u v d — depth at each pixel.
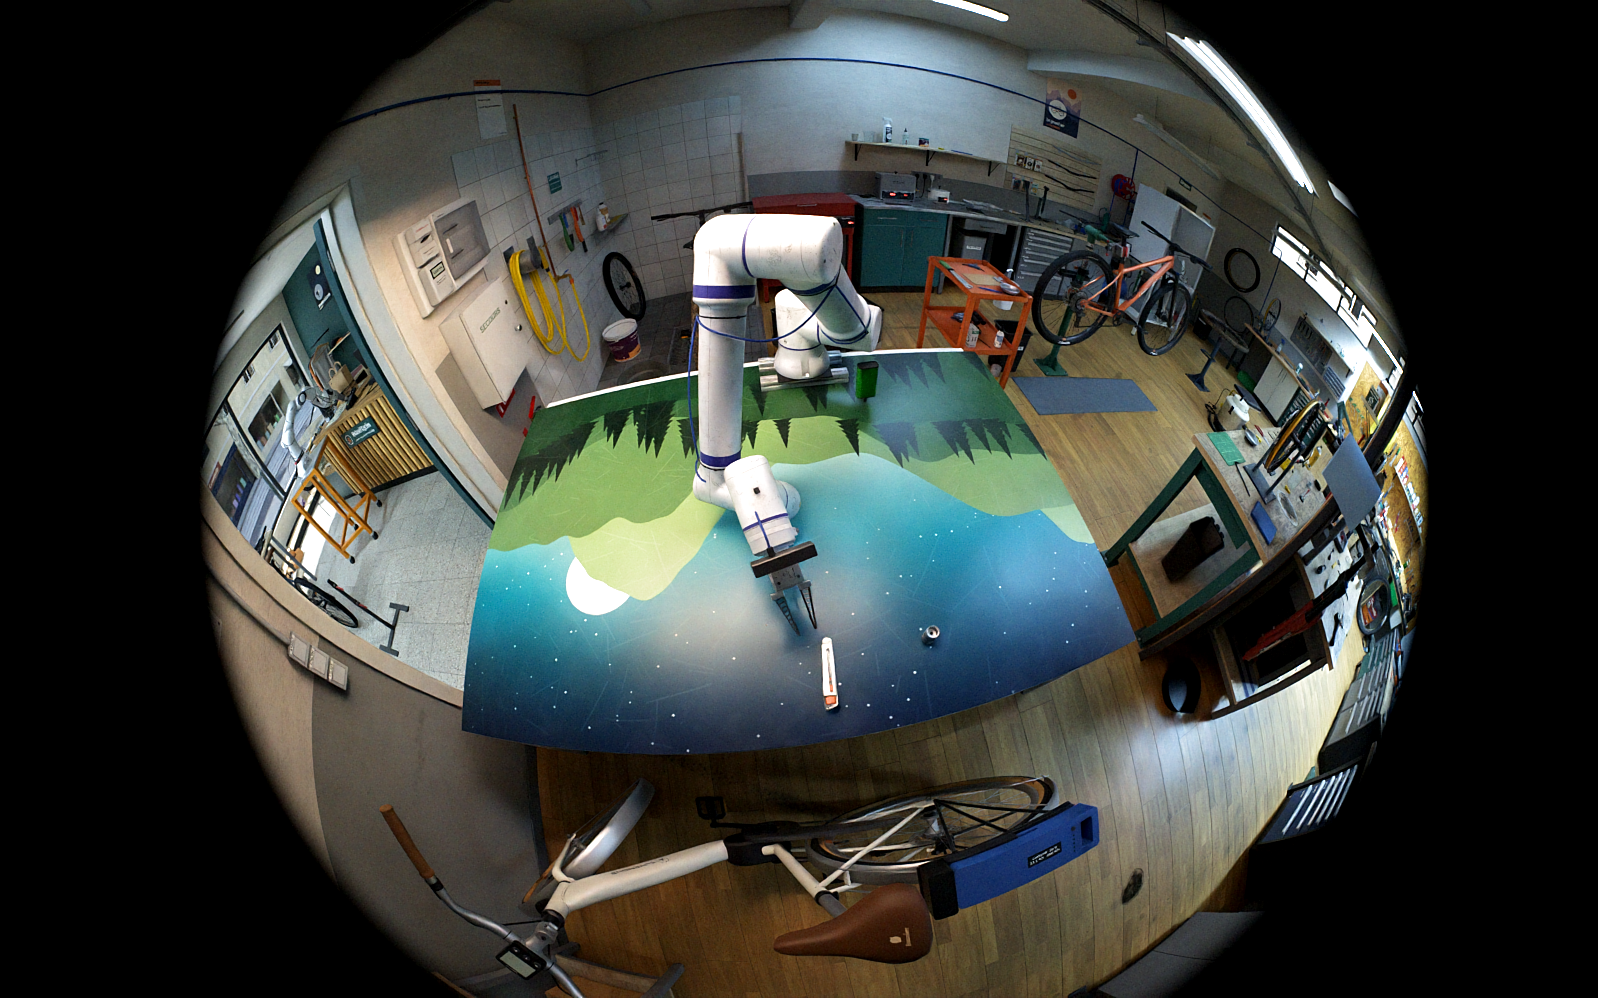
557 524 1.082
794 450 1.233
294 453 0.939
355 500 2.110
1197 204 2.448
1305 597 0.634
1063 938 0.627
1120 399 2.565
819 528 1.067
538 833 0.954
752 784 1.238
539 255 1.459
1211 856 0.574
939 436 1.264
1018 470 1.178
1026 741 1.275
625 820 0.739
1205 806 0.810
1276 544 0.734
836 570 0.994
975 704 0.780
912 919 0.352
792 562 0.757
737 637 0.893
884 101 2.189
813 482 1.158
